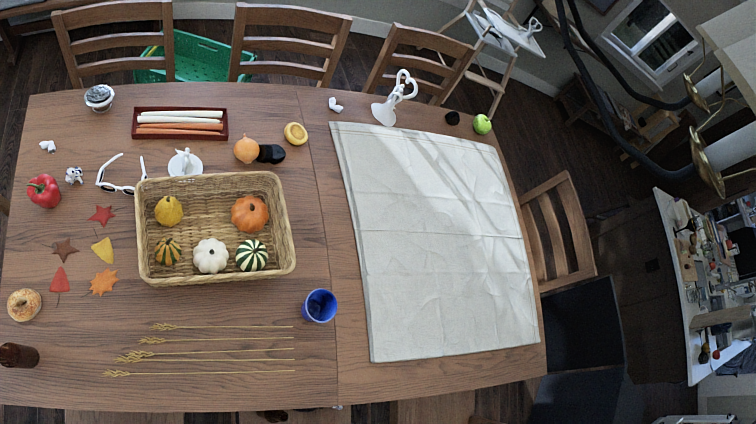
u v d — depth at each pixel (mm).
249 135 1016
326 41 1993
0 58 2191
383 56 1001
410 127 979
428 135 952
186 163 921
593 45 138
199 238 956
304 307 835
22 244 1007
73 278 970
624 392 698
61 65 2104
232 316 909
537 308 799
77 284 965
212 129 1015
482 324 813
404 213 910
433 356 814
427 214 901
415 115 987
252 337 893
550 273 1486
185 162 918
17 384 923
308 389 850
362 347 856
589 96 1259
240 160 1000
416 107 994
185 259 944
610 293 834
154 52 1891
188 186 996
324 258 916
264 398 858
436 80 1856
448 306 839
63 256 984
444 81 1043
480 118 902
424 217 901
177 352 903
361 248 906
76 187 1029
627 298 964
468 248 865
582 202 1533
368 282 882
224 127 1027
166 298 935
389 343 840
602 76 1146
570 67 1330
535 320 783
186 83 1080
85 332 936
